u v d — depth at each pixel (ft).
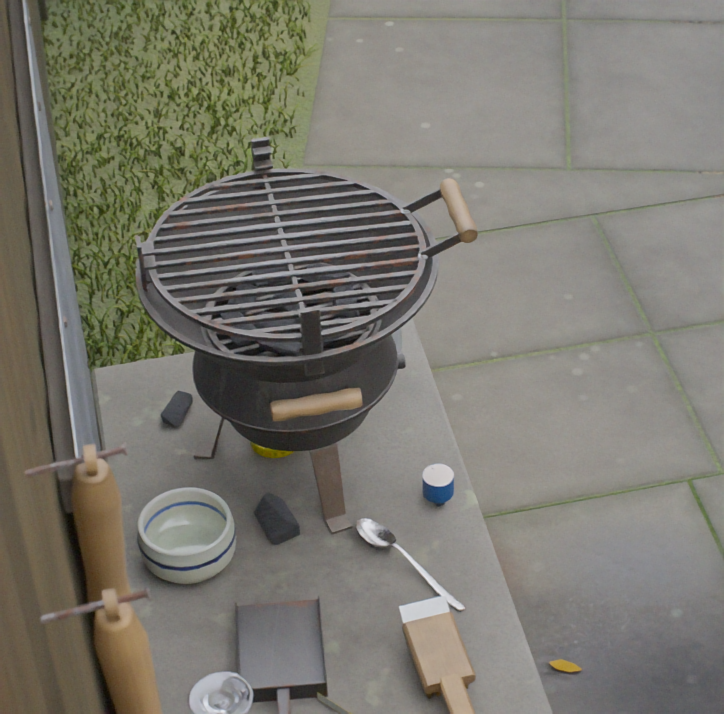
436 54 13.328
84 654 4.817
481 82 13.017
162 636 7.073
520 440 10.211
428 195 7.234
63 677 3.841
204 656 6.989
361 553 7.371
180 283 7.298
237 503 7.613
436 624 6.883
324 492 7.451
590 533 9.649
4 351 3.675
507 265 11.406
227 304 7.294
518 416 10.360
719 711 8.713
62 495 4.881
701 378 10.539
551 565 9.488
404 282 7.230
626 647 9.042
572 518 9.738
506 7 13.807
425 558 7.335
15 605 2.830
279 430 7.129
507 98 12.847
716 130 12.455
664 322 10.931
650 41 13.365
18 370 4.100
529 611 9.256
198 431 7.955
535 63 13.186
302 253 7.567
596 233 11.621
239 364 6.781
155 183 12.138
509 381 10.587
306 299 6.835
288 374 6.874
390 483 7.665
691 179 12.030
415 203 7.246
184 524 7.450
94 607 3.338
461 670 6.740
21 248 5.092
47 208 5.607
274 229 7.189
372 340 6.736
